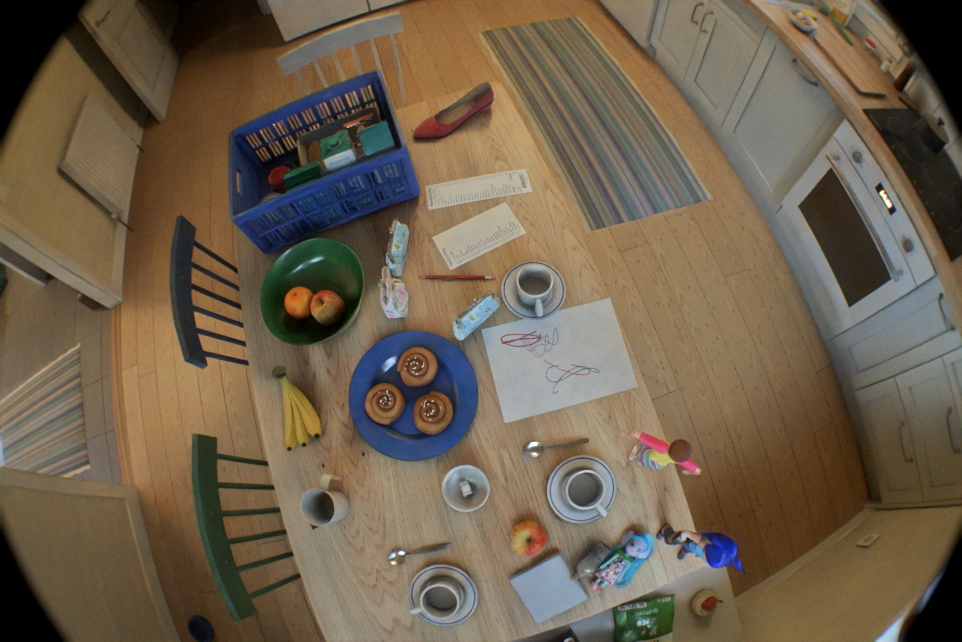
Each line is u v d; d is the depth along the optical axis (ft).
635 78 7.177
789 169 5.002
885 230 3.493
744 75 4.980
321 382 3.369
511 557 2.932
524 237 3.610
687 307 5.887
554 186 3.736
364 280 3.587
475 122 3.995
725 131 6.052
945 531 2.586
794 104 4.335
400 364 3.270
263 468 5.590
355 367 3.387
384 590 2.898
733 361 5.630
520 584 2.816
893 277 3.413
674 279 6.013
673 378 5.627
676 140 6.714
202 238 6.734
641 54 7.389
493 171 3.813
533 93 7.101
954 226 2.835
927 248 2.913
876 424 4.452
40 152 4.309
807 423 5.285
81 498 4.209
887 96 3.413
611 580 2.765
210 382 5.984
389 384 3.231
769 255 6.040
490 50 7.535
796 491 5.029
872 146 3.235
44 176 4.475
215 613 4.965
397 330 3.450
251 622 4.936
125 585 4.316
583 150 6.684
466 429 3.141
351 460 3.188
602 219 6.308
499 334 3.393
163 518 5.405
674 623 3.466
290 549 5.257
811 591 3.678
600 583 2.831
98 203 6.115
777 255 6.033
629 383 3.230
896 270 3.487
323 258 3.547
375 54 4.437
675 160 6.568
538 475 3.089
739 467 5.218
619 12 7.078
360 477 3.150
